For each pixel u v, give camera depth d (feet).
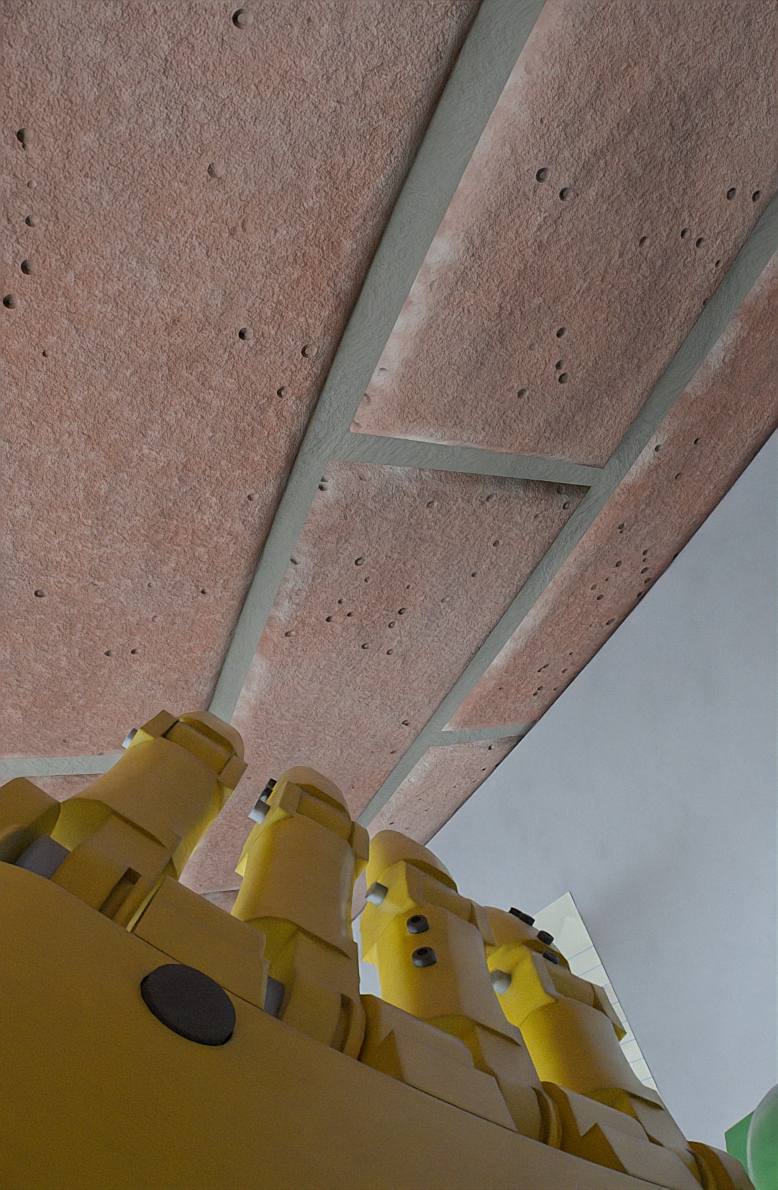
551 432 0.487
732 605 0.594
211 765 0.308
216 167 0.292
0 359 0.322
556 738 0.788
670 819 0.644
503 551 0.577
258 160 0.296
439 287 0.377
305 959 0.193
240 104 0.274
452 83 0.302
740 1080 0.541
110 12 0.227
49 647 0.481
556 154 0.335
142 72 0.250
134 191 0.287
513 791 0.850
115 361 0.346
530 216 0.359
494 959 0.333
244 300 0.347
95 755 0.597
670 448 0.553
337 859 0.283
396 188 0.332
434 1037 0.178
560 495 0.551
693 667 0.629
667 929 0.636
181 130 0.274
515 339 0.418
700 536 0.625
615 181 0.356
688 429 0.543
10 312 0.306
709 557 0.616
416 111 0.300
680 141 0.346
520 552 0.586
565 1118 0.176
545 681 0.777
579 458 0.517
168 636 0.515
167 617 0.500
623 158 0.346
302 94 0.279
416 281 0.379
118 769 0.248
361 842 0.320
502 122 0.319
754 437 0.578
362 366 0.413
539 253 0.378
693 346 0.484
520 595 0.647
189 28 0.242
